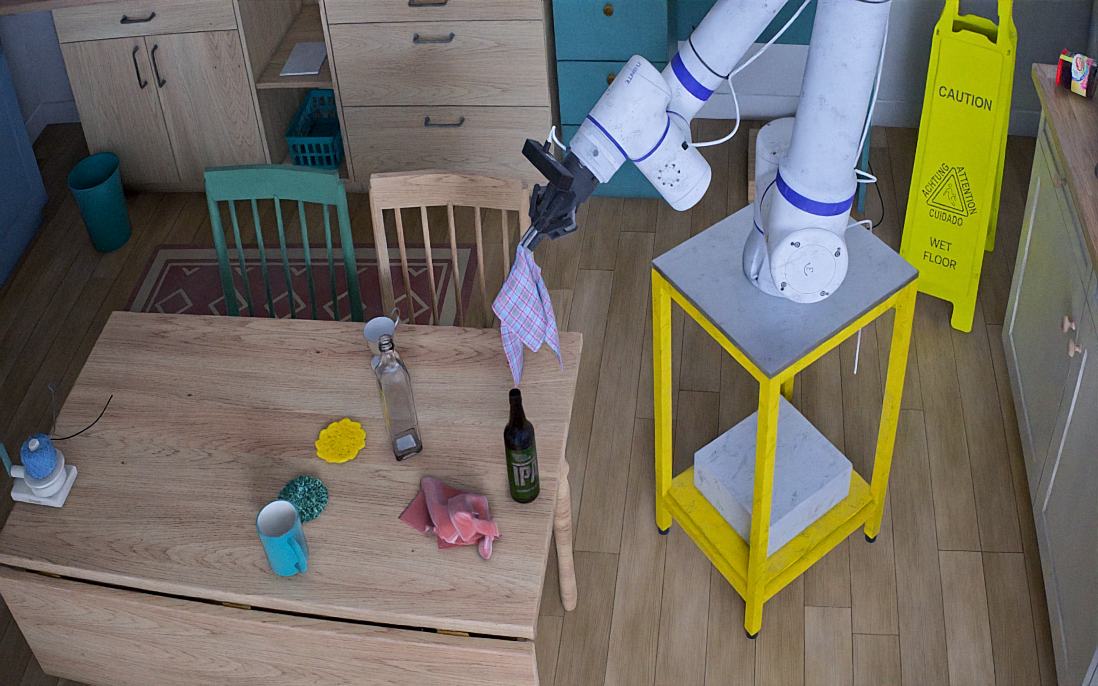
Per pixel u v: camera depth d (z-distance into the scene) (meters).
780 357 2.260
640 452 3.191
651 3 3.508
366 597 1.976
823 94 1.952
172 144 4.064
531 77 3.704
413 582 1.993
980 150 3.160
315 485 2.155
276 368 2.400
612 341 3.509
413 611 1.950
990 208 3.221
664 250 3.793
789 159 2.084
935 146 3.229
